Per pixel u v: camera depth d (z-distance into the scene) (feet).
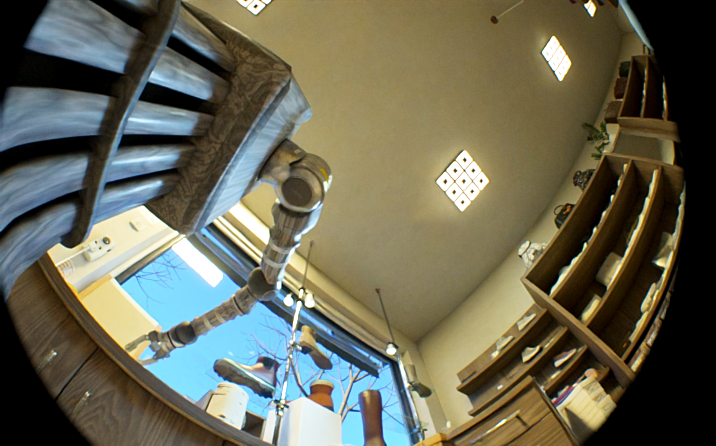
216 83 0.641
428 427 4.959
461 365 6.916
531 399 1.360
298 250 8.559
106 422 0.557
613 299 3.169
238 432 1.191
